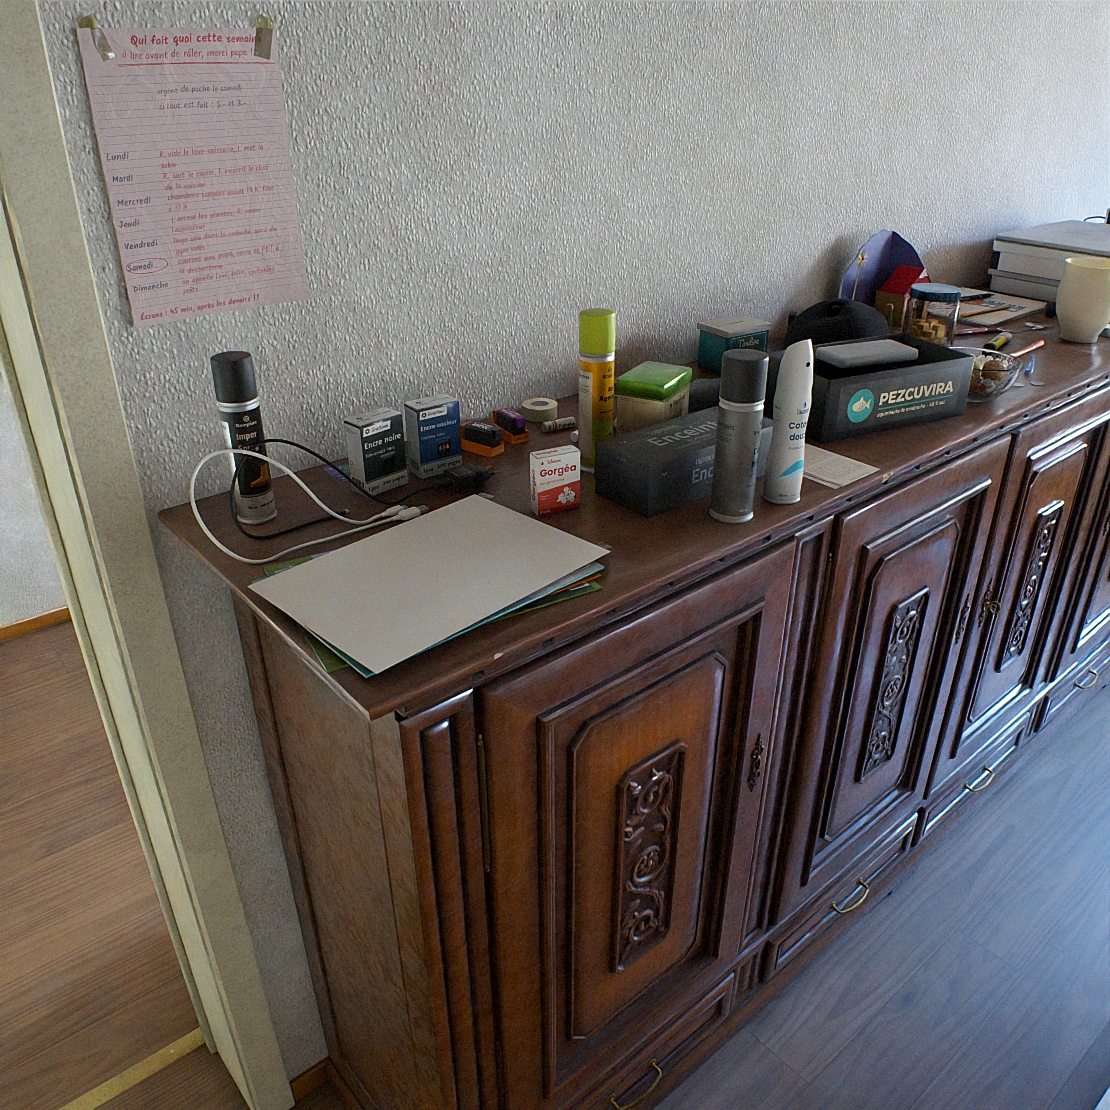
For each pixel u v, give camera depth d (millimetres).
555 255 1349
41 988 1848
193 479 947
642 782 1187
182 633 1176
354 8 1028
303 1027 1602
